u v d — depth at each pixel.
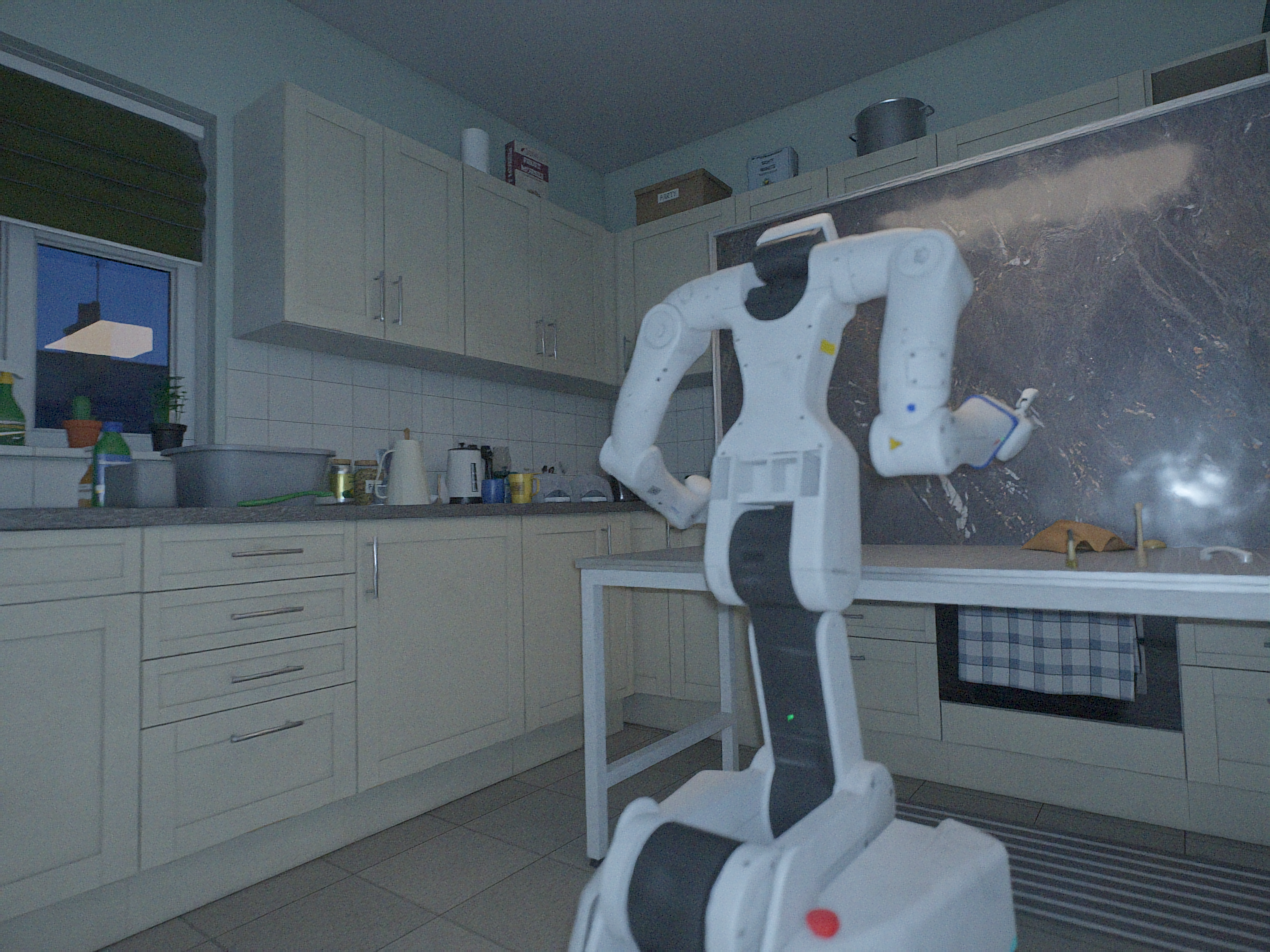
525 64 2.902
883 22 2.703
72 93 2.020
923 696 2.268
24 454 1.847
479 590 2.301
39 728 1.411
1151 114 1.757
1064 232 1.873
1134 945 1.440
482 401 3.113
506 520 2.400
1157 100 2.359
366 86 2.745
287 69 2.499
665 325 1.311
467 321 2.663
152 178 2.149
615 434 1.386
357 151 2.343
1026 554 1.609
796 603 1.086
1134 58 2.490
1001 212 1.963
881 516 2.131
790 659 1.135
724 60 2.909
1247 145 1.661
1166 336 1.741
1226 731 1.837
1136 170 1.785
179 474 1.832
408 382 2.818
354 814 1.982
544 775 2.448
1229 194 1.678
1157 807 1.960
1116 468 1.793
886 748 2.390
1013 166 1.948
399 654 2.058
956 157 2.517
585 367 3.182
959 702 2.185
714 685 2.718
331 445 2.549
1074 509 1.843
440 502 2.564
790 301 1.162
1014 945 1.048
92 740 1.477
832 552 1.063
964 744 2.250
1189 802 1.920
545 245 3.018
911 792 2.226
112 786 1.495
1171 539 1.724
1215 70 2.200
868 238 1.097
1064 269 1.871
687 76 3.010
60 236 2.070
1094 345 1.827
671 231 3.227
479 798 2.265
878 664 2.359
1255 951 1.403
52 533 1.438
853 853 1.063
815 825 0.998
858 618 2.356
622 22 2.666
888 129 2.693
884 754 2.394
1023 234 1.929
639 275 3.326
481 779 2.337
